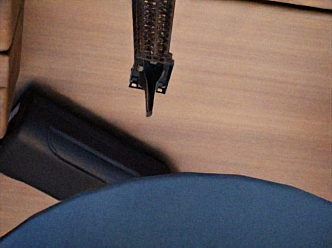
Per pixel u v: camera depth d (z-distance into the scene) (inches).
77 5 14.45
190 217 2.58
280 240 2.60
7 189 17.14
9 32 12.69
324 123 15.99
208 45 14.93
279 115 15.88
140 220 2.58
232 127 16.07
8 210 17.51
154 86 9.22
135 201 2.59
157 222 2.58
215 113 15.87
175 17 14.58
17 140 14.84
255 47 14.95
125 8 14.48
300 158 16.54
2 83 13.22
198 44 14.92
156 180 2.59
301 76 15.32
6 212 17.55
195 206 2.58
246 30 14.73
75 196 2.62
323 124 16.01
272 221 2.60
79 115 15.93
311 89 15.50
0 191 17.18
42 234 2.62
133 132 16.18
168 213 2.58
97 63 15.19
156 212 2.58
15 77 14.45
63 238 2.61
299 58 15.08
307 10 14.56
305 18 14.56
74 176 15.35
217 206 2.59
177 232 2.57
